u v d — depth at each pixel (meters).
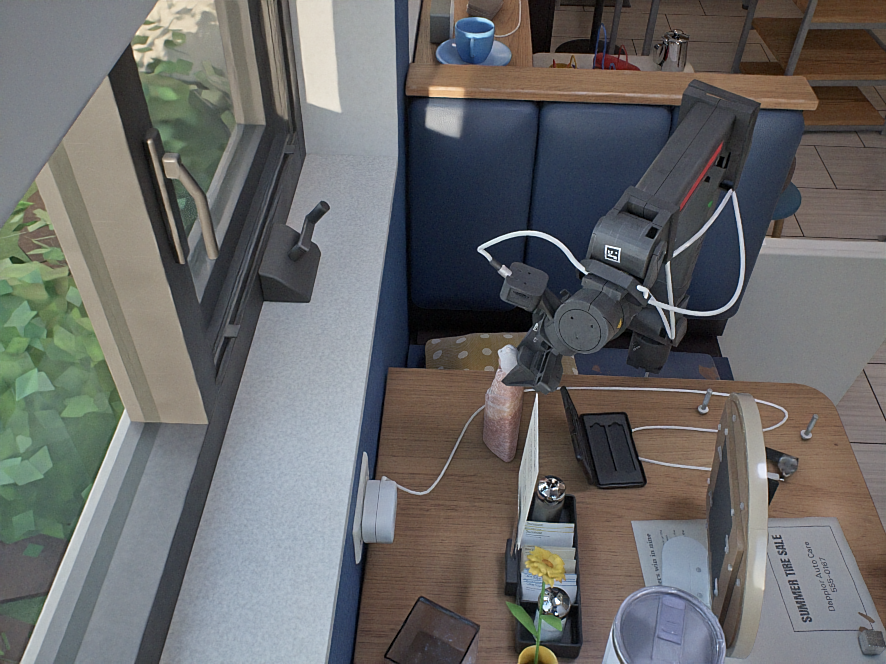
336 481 0.886
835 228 2.783
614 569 1.027
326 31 1.196
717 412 1.213
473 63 1.598
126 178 0.651
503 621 0.975
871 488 2.026
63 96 0.133
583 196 1.499
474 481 1.117
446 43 1.639
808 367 2.034
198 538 0.833
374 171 1.310
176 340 0.779
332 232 1.196
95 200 0.667
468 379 1.250
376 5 1.166
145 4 0.166
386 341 1.267
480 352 1.573
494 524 1.070
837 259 1.723
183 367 0.805
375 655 0.943
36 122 0.125
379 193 1.267
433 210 1.538
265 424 0.939
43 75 0.127
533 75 1.424
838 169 3.042
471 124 1.411
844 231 2.772
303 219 1.216
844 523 1.081
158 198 0.692
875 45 3.210
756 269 1.757
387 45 1.207
